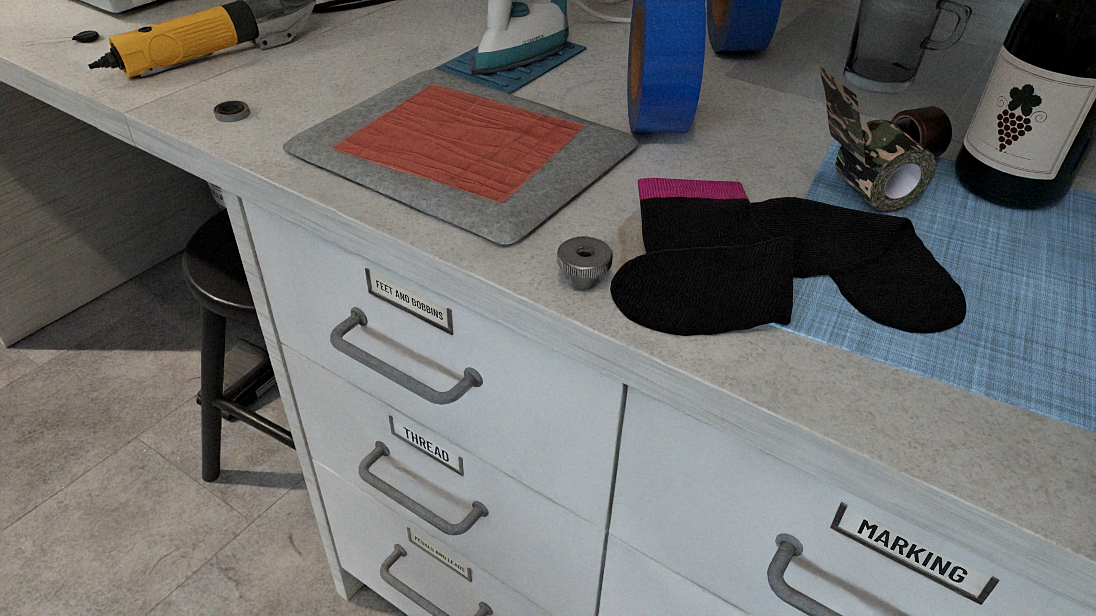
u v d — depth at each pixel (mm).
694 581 617
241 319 981
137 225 1674
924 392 481
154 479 1316
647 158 690
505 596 835
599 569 692
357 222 607
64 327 1594
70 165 1505
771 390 480
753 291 536
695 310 529
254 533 1243
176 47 784
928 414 468
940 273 564
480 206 605
